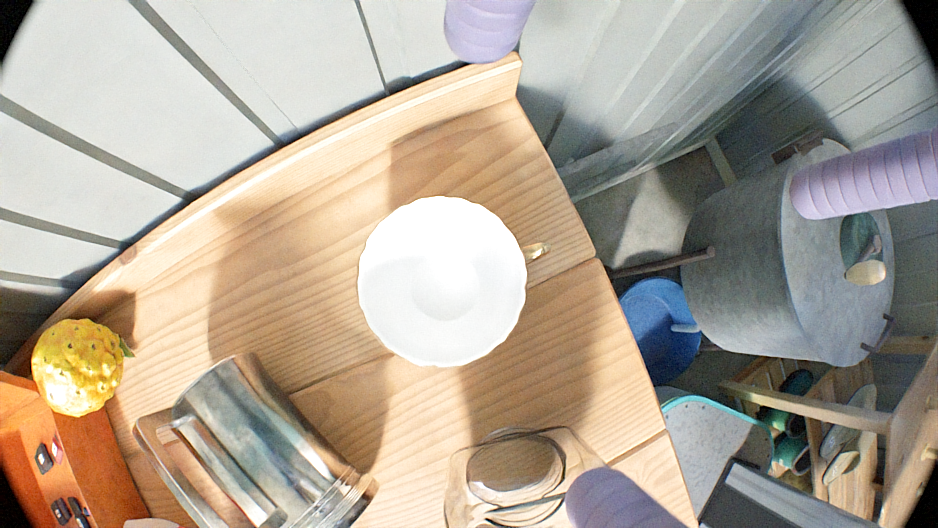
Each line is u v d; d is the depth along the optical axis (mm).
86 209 180
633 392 276
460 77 248
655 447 271
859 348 422
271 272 283
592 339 280
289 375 275
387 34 213
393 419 272
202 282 281
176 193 240
